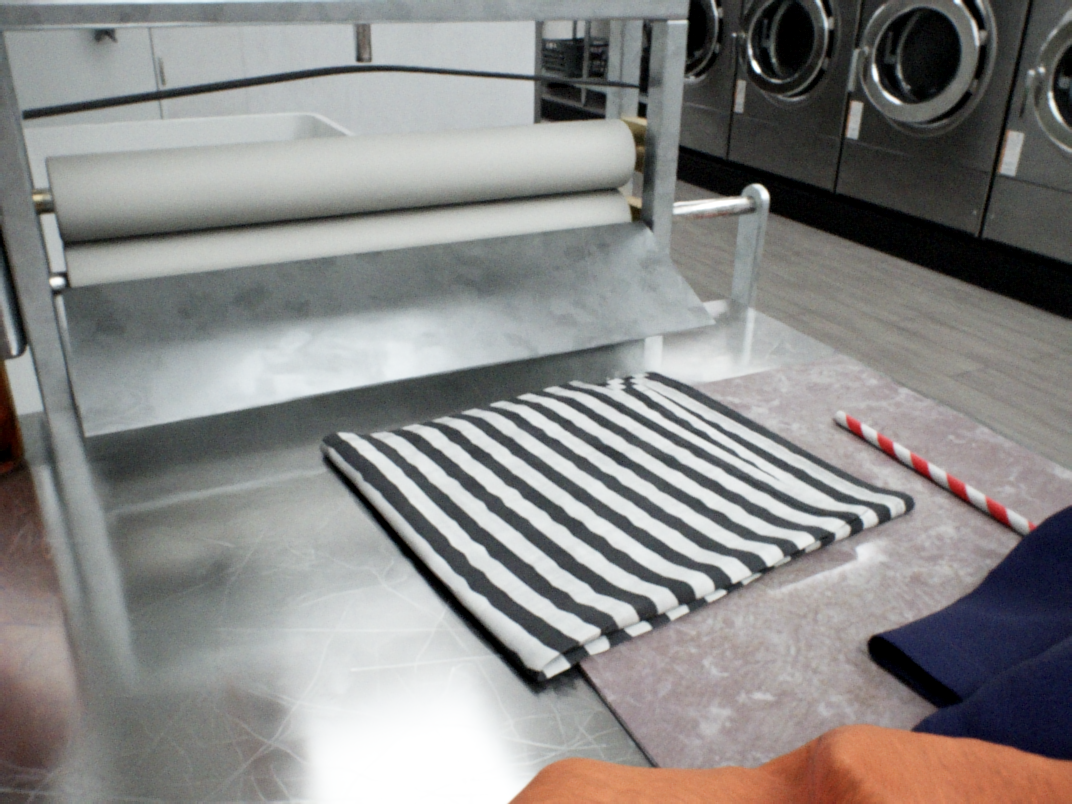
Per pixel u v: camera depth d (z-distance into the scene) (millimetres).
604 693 302
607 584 347
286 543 381
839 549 378
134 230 487
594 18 534
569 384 524
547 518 387
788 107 4358
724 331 607
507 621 325
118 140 1445
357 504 409
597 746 285
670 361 560
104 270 484
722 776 253
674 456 438
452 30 3388
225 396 448
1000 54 3333
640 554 365
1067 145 3069
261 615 339
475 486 410
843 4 3948
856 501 405
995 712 270
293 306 495
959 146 3560
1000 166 3416
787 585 355
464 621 338
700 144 5021
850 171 4088
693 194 4947
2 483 420
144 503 407
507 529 379
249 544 380
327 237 532
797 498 405
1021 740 265
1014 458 450
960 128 3541
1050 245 3295
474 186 556
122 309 469
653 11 547
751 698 300
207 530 389
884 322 3224
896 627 334
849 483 421
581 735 289
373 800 265
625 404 488
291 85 3218
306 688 306
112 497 411
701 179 5074
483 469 424
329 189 517
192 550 375
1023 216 3370
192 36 2949
